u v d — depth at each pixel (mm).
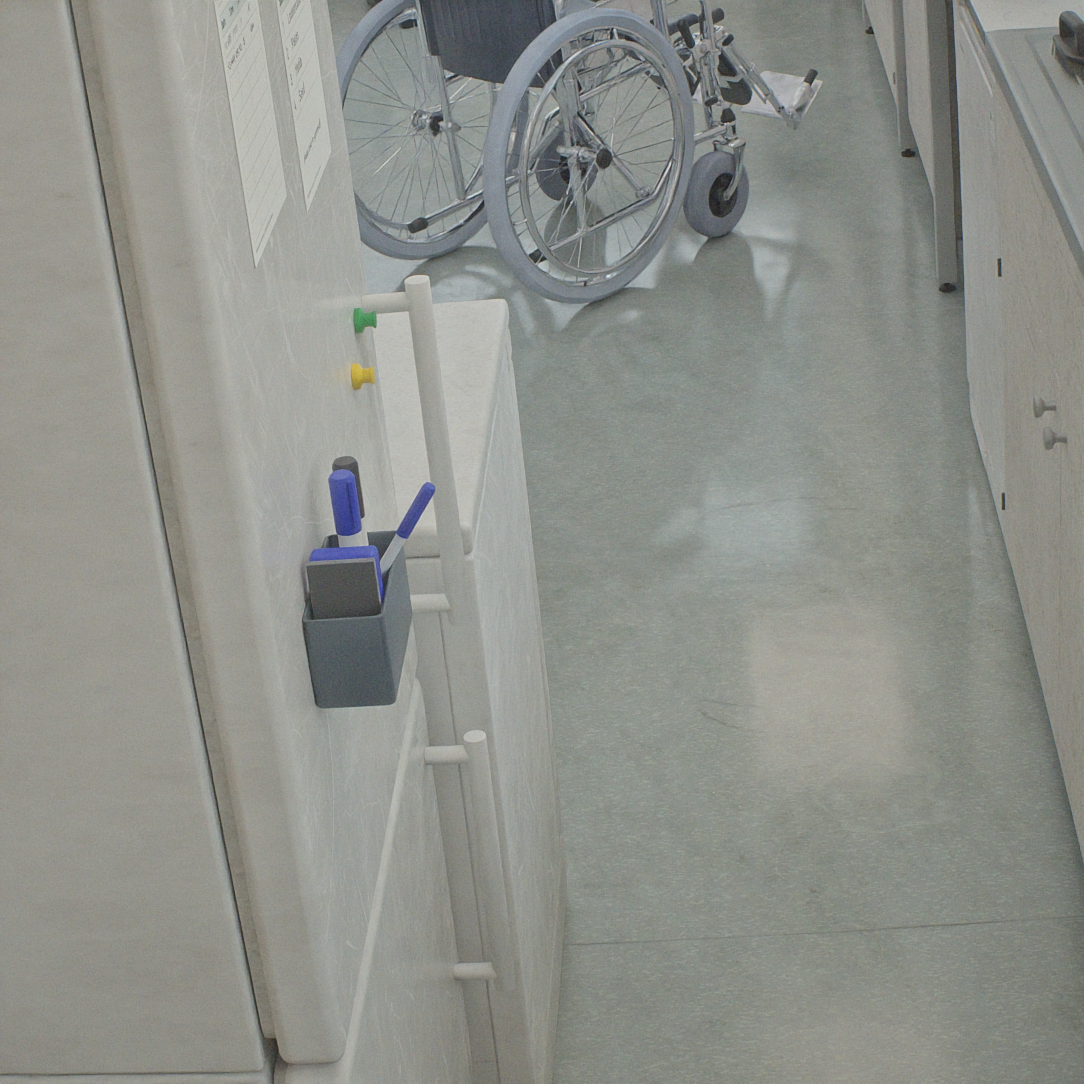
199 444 1557
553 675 3640
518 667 2646
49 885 1741
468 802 2416
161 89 1446
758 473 4149
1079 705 2867
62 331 1530
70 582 1618
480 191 5242
